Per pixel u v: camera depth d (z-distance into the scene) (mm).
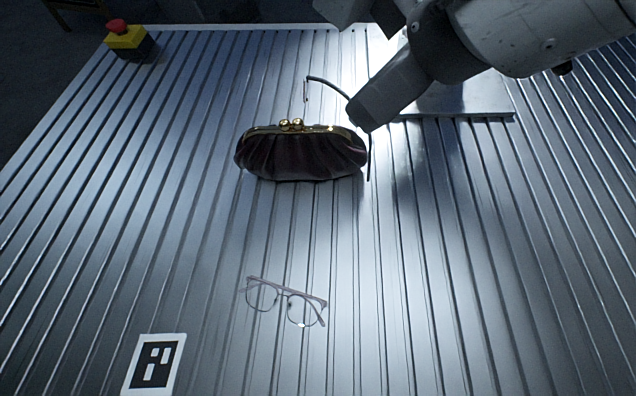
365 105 157
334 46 697
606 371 344
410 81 156
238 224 445
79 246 426
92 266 410
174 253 420
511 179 492
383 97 157
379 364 348
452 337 363
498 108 562
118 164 506
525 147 529
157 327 368
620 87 620
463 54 138
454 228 443
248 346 357
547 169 503
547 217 453
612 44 705
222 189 479
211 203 465
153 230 440
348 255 420
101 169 500
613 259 418
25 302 384
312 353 354
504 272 407
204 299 387
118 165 505
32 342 359
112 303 387
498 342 360
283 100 595
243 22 1965
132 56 661
